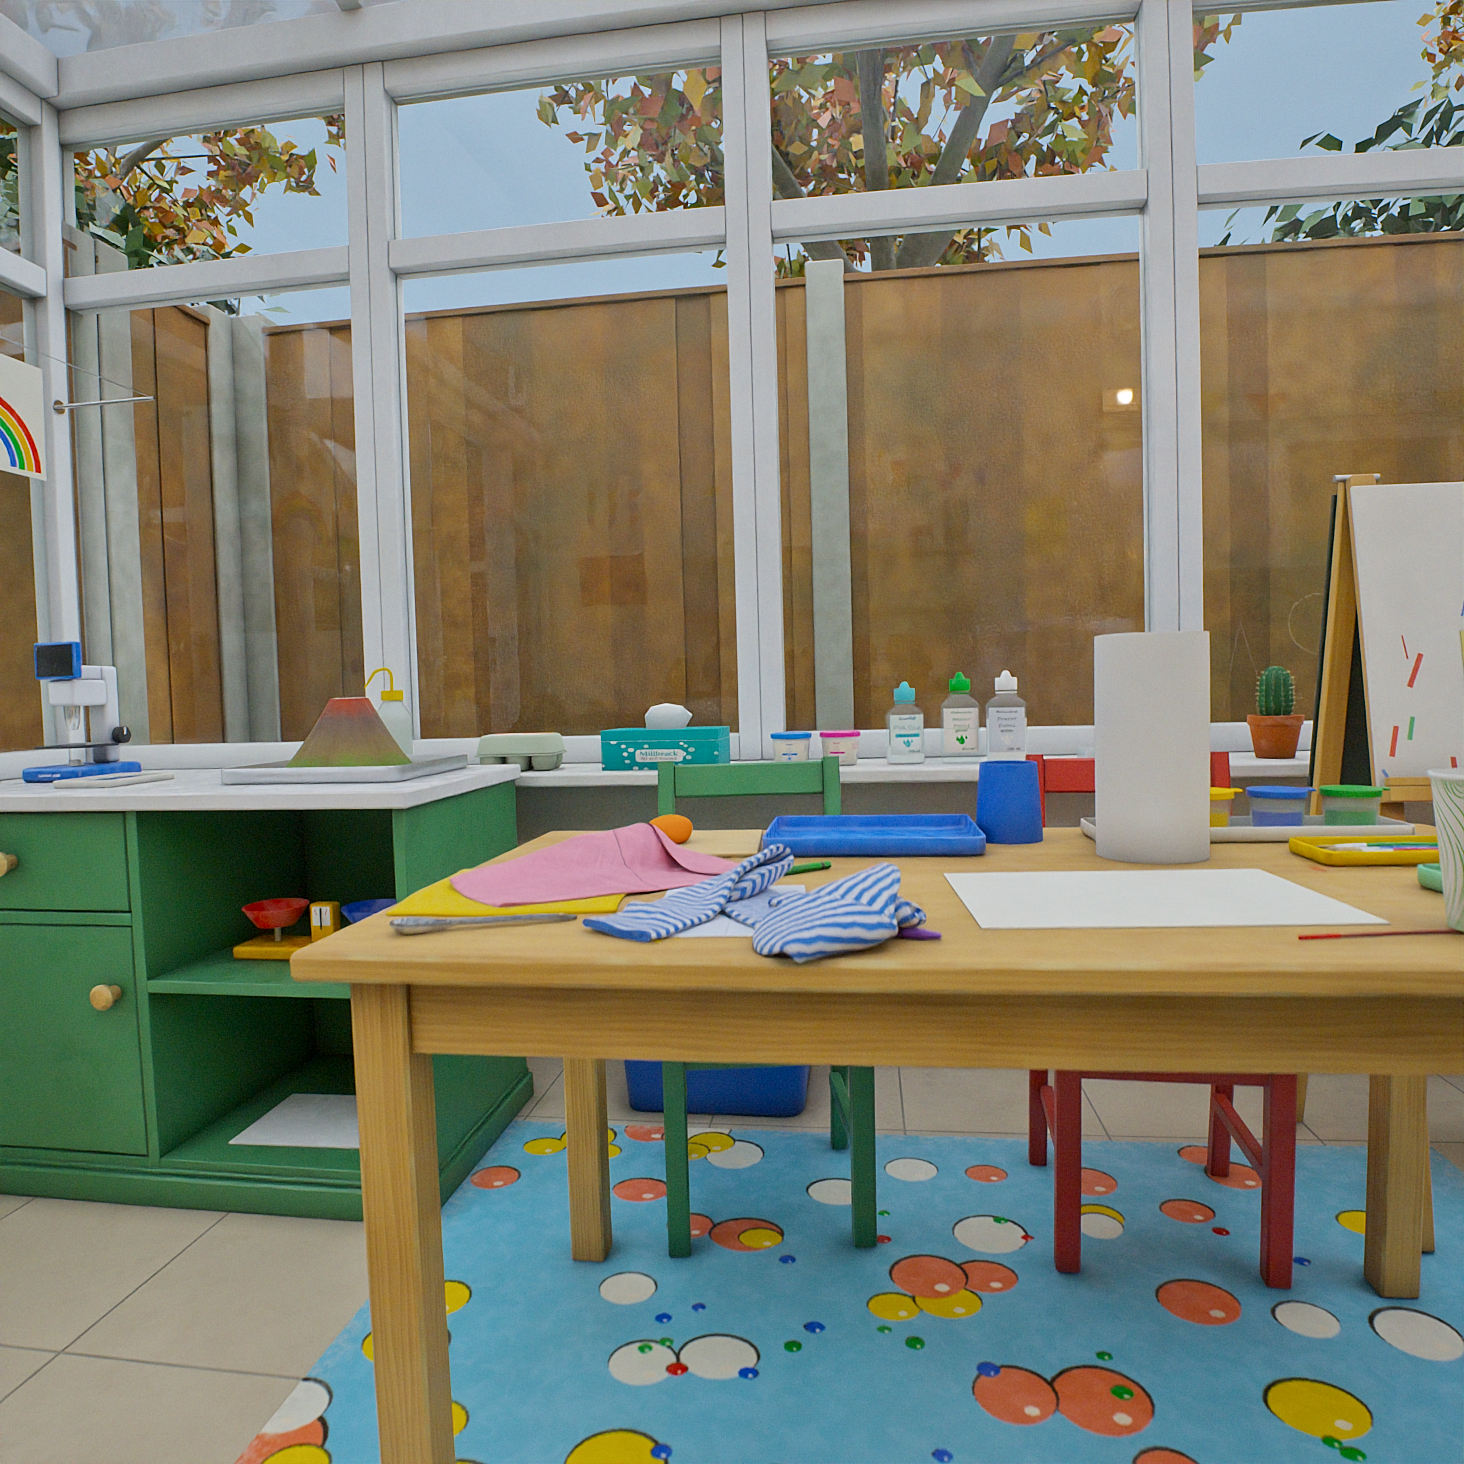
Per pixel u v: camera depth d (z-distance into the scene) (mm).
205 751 2107
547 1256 1247
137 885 1375
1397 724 1253
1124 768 949
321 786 1389
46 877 1397
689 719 1808
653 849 963
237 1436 940
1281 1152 1117
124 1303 1157
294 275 2019
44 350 2059
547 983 665
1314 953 618
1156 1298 1121
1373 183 1724
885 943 678
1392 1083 1084
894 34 1850
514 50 1928
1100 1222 1287
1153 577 1820
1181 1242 1233
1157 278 1783
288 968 1433
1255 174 1750
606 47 1902
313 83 1991
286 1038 1719
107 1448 923
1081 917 729
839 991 640
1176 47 1755
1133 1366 1008
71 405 2068
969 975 624
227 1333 1100
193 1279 1206
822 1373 1016
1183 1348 1033
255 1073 1627
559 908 805
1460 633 1254
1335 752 1412
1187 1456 884
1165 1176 1401
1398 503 1286
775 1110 1644
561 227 1935
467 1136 1487
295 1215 1353
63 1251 1270
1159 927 697
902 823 1187
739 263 1888
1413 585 1271
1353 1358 1003
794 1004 680
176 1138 1432
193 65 1981
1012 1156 1480
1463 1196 1308
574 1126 1223
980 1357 1032
